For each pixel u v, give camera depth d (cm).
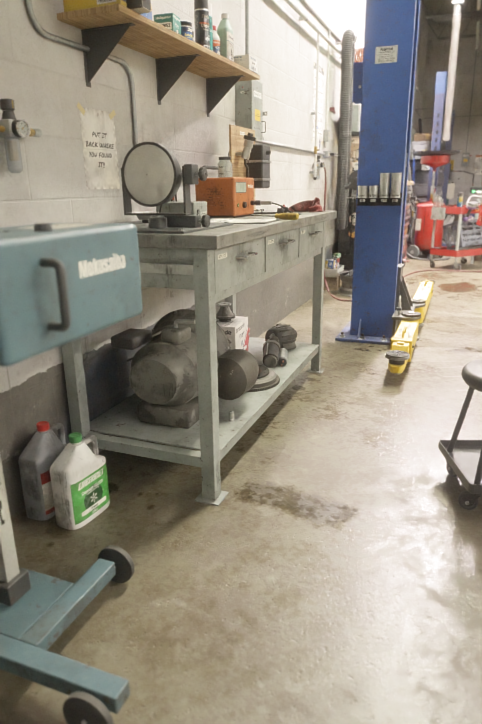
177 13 248.5
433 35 1337.8
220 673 122.5
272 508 185.1
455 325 419.3
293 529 173.6
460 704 114.2
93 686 108.7
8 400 176.3
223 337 220.9
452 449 202.1
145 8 175.9
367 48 334.5
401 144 342.9
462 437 234.5
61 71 183.6
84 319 104.5
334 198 577.5
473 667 122.9
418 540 167.2
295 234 246.9
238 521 178.2
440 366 325.9
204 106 282.3
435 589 146.9
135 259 118.8
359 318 384.4
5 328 86.4
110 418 217.7
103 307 109.8
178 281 177.4
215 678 121.2
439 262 754.8
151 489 197.9
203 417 181.1
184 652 128.2
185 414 204.1
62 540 169.8
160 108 243.3
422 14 1181.8
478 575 151.8
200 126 280.4
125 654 127.9
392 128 342.1
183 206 189.6
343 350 360.3
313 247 278.9
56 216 188.5
